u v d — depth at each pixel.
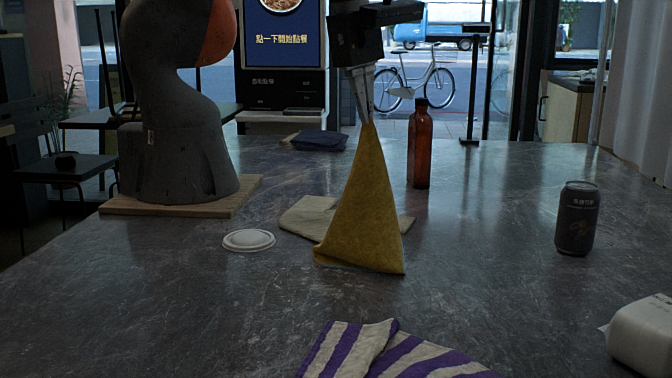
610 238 1.007
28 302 0.775
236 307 0.768
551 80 2.714
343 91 6.163
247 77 2.408
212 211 1.110
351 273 0.872
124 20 1.081
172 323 0.725
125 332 0.703
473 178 1.396
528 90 2.824
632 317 0.608
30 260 0.914
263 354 0.659
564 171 1.462
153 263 0.906
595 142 1.765
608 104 1.720
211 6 1.078
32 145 3.179
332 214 1.111
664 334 0.573
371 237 0.860
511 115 2.946
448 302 0.781
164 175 1.143
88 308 0.761
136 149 1.189
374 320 0.734
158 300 0.785
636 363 0.602
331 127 3.005
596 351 0.659
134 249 0.962
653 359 0.581
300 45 2.339
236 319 0.736
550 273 0.868
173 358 0.649
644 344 0.589
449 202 1.211
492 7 3.637
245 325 0.722
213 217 1.113
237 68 2.967
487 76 3.776
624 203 1.203
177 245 0.980
